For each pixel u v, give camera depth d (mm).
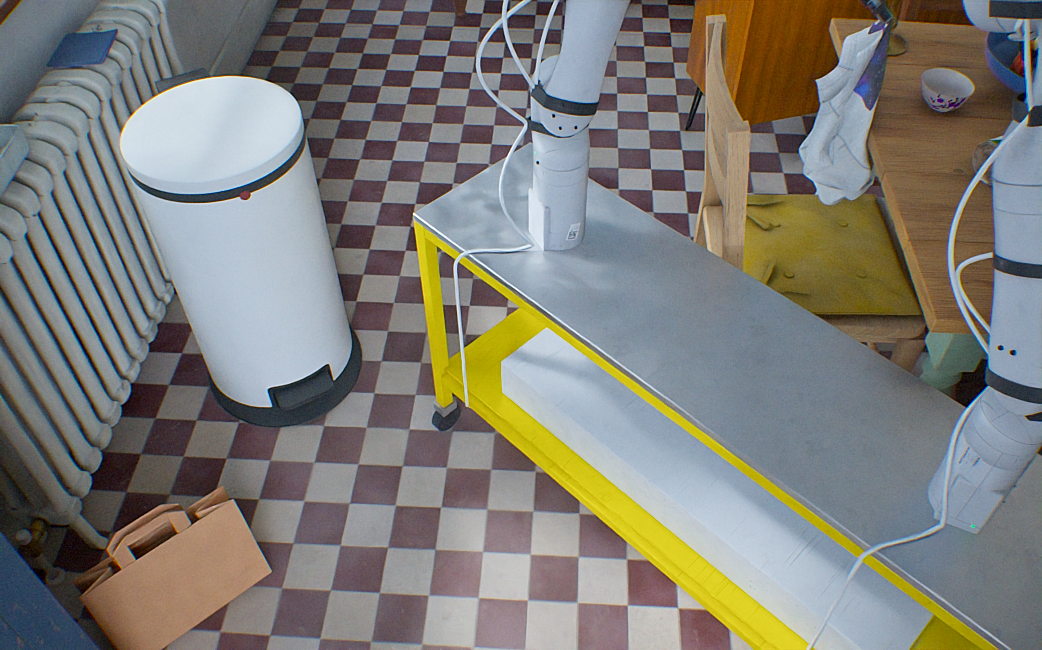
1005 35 1757
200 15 2781
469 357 1955
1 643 1155
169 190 1646
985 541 1177
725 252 1594
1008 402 1005
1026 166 902
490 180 1691
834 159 1707
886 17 1507
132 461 2034
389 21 3353
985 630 1092
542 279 1512
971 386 1609
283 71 3123
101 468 2021
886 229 1858
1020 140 900
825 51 2450
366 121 2924
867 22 1882
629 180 2720
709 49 1674
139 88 2036
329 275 2002
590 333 1429
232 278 1806
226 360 2005
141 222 2091
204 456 2044
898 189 1508
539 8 3419
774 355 1398
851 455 1272
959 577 1142
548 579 1840
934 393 1347
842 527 1196
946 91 1685
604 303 1474
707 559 1621
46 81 1813
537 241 1572
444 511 1947
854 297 1718
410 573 1850
